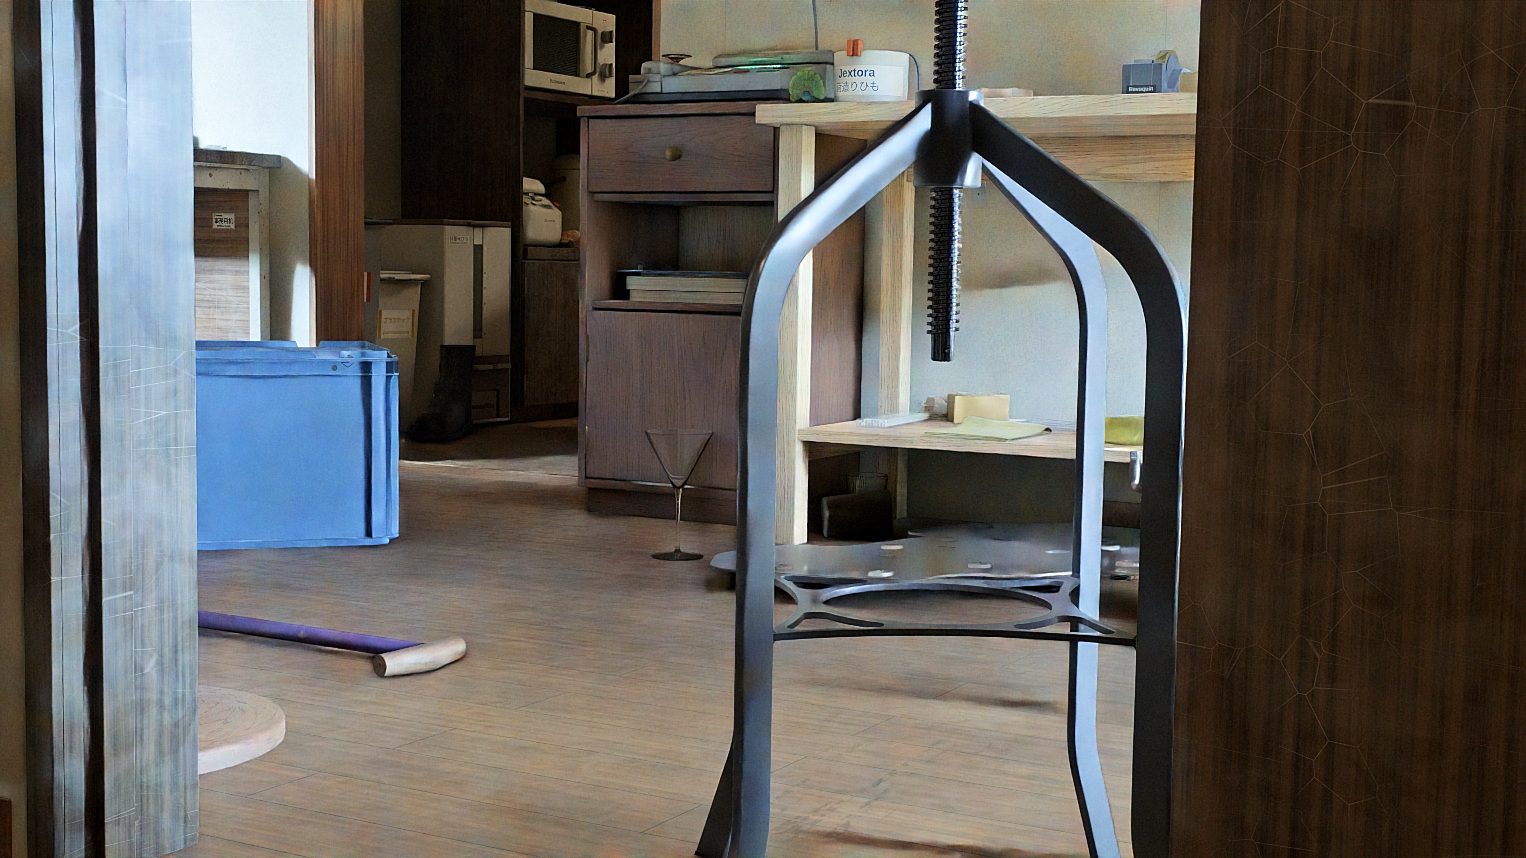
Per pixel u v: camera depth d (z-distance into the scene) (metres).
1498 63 0.865
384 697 2.144
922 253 3.705
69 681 1.479
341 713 2.066
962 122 1.353
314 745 1.931
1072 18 3.526
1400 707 0.909
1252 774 0.957
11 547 1.495
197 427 3.151
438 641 2.300
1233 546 0.955
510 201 5.596
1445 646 0.895
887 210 3.656
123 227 1.484
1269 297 0.936
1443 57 0.879
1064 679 2.299
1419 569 0.900
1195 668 0.972
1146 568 1.274
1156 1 3.447
